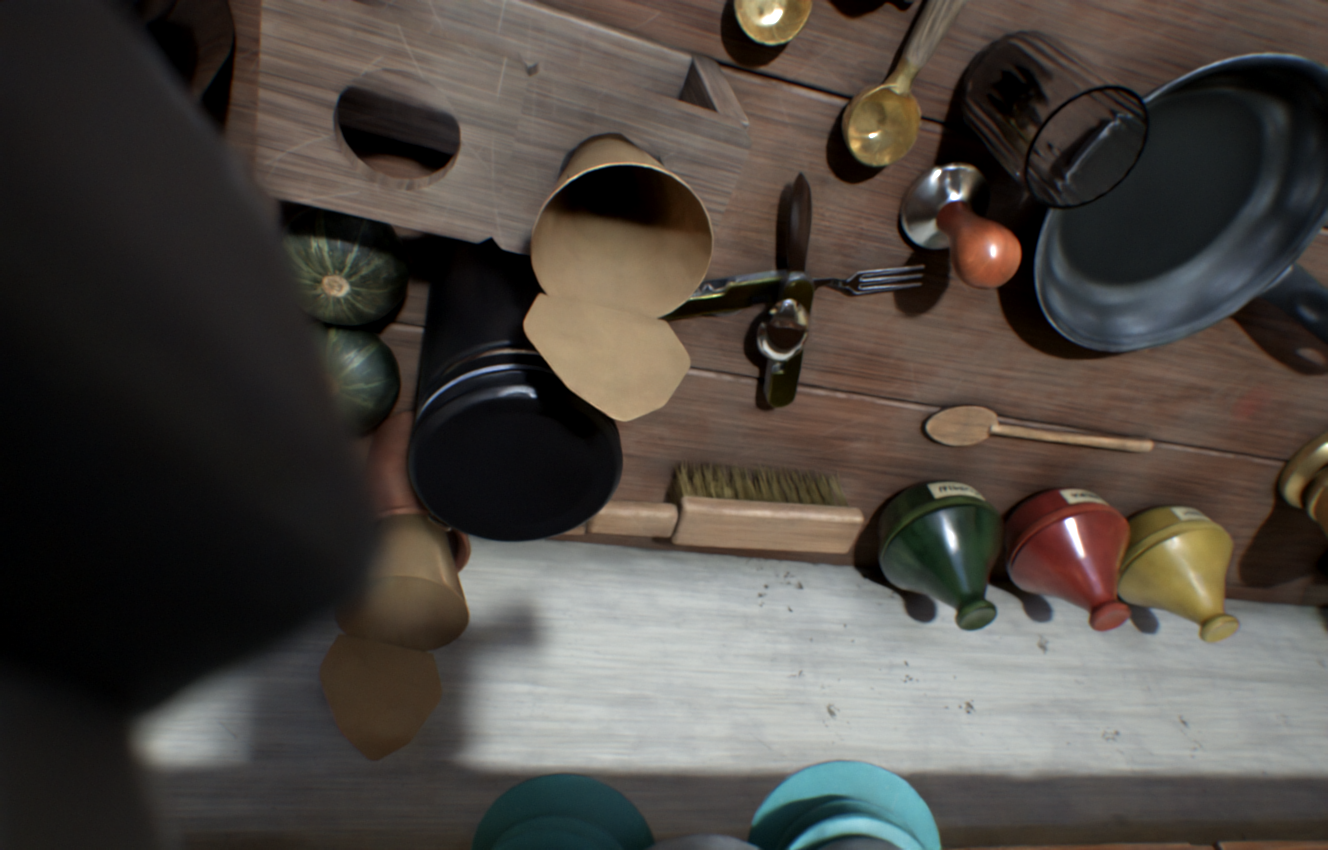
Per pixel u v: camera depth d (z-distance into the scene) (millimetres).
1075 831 660
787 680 690
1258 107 546
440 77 371
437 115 472
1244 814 723
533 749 583
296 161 387
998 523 710
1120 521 735
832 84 504
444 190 406
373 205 406
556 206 407
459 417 409
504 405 408
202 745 522
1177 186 578
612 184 454
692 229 397
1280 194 584
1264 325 682
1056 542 728
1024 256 605
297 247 467
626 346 378
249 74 455
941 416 689
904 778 652
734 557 777
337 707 497
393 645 545
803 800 144
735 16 470
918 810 145
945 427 699
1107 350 623
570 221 423
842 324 622
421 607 571
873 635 755
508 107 384
